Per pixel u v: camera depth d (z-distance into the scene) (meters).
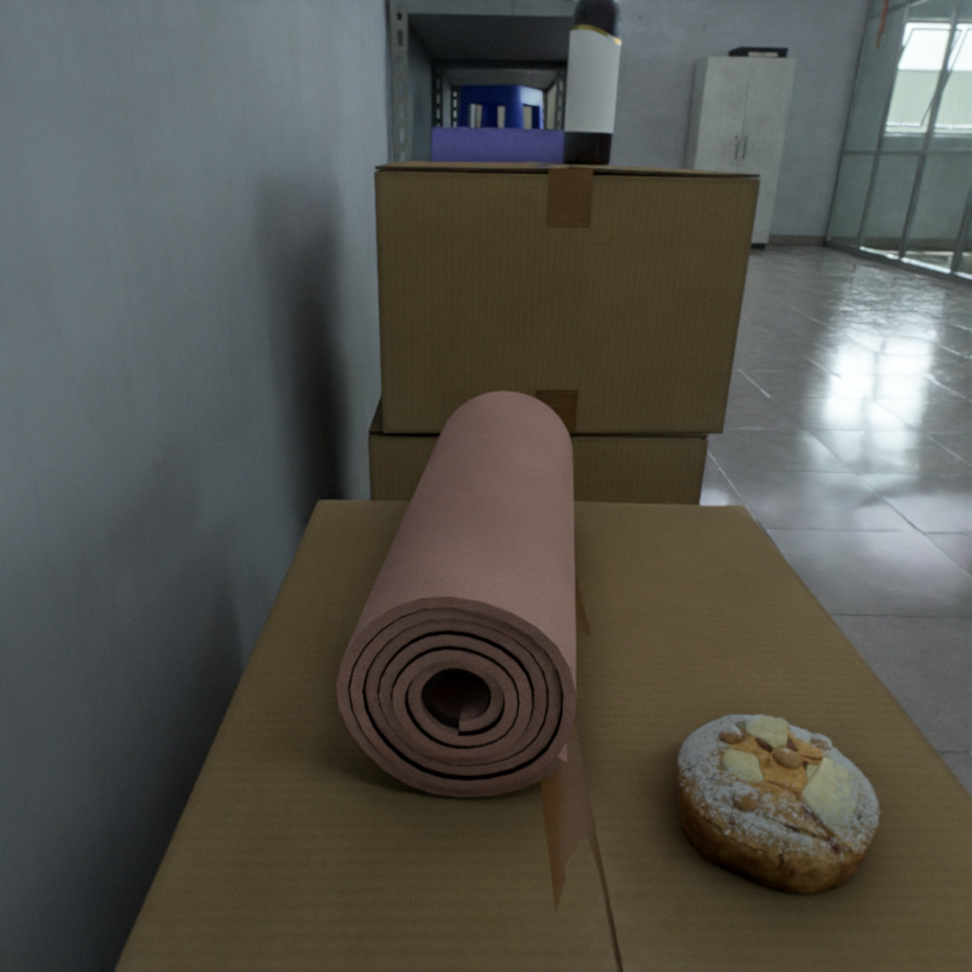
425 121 2.756
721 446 2.675
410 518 0.474
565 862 0.372
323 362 1.189
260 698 0.480
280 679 0.497
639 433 0.954
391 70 1.770
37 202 0.437
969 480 2.434
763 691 0.494
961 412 3.099
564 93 2.852
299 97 1.006
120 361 0.540
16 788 0.432
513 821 0.394
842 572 1.872
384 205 0.834
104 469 0.521
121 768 0.557
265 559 0.905
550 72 3.192
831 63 8.280
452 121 4.027
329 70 1.180
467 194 0.834
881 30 7.736
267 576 0.915
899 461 2.576
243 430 0.812
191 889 0.356
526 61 2.811
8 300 0.414
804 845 0.347
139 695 0.583
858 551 1.974
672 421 0.950
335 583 0.608
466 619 0.362
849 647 0.544
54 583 0.464
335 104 1.229
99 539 0.517
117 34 0.524
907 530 2.094
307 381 1.089
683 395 0.937
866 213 8.027
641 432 0.953
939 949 0.336
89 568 0.505
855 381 3.503
